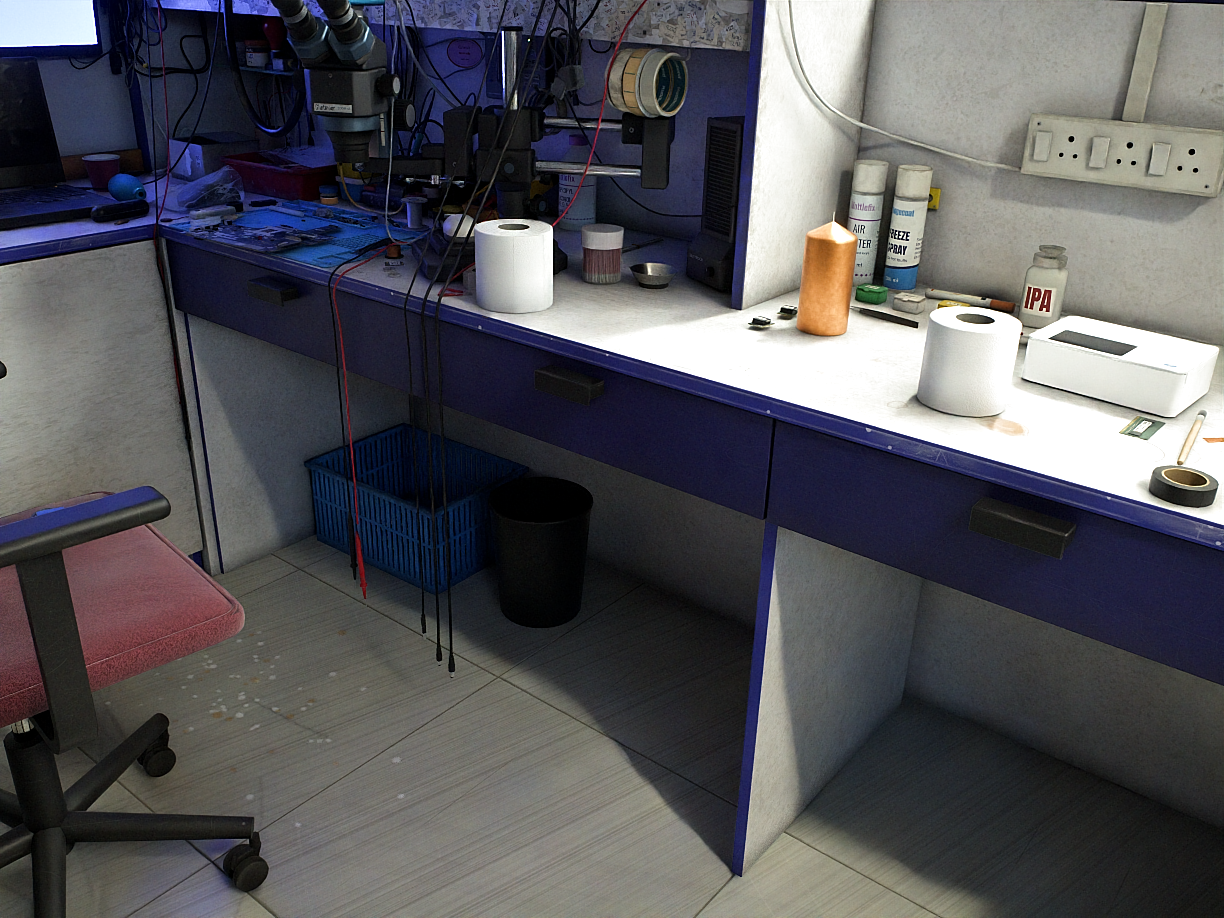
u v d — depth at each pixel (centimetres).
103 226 196.7
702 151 190.9
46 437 195.3
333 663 203.9
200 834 149.9
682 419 135.7
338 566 236.6
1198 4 137.6
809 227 166.6
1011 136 157.0
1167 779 172.4
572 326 148.5
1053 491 107.5
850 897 155.0
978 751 185.2
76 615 127.3
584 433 147.4
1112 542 106.0
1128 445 115.0
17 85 211.9
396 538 228.7
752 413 128.6
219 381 218.1
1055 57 150.1
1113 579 107.0
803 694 156.8
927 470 116.3
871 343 144.9
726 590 219.4
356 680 199.3
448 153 168.9
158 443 213.4
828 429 121.9
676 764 180.3
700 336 145.8
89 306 194.8
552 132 202.4
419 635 213.2
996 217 162.0
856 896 155.2
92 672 120.6
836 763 177.4
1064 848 164.9
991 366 118.7
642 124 166.2
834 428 121.3
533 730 187.4
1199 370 123.7
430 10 178.7
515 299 152.3
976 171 161.8
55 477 198.7
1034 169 153.2
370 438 251.7
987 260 164.9
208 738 183.3
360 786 173.4
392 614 219.7
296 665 203.0
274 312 185.8
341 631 213.4
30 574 106.7
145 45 238.7
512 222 156.4
